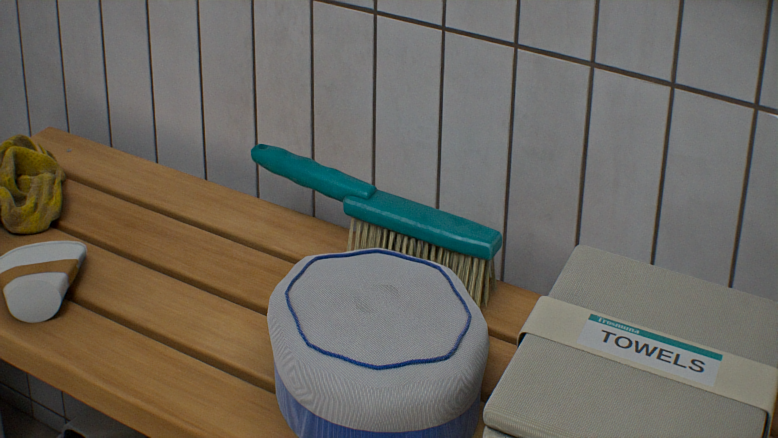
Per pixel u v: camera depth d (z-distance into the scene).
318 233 1.095
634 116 0.941
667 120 0.927
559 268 1.031
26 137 1.164
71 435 1.252
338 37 1.076
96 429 1.222
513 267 1.058
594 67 0.946
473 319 0.845
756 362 0.778
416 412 0.784
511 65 0.987
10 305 0.944
